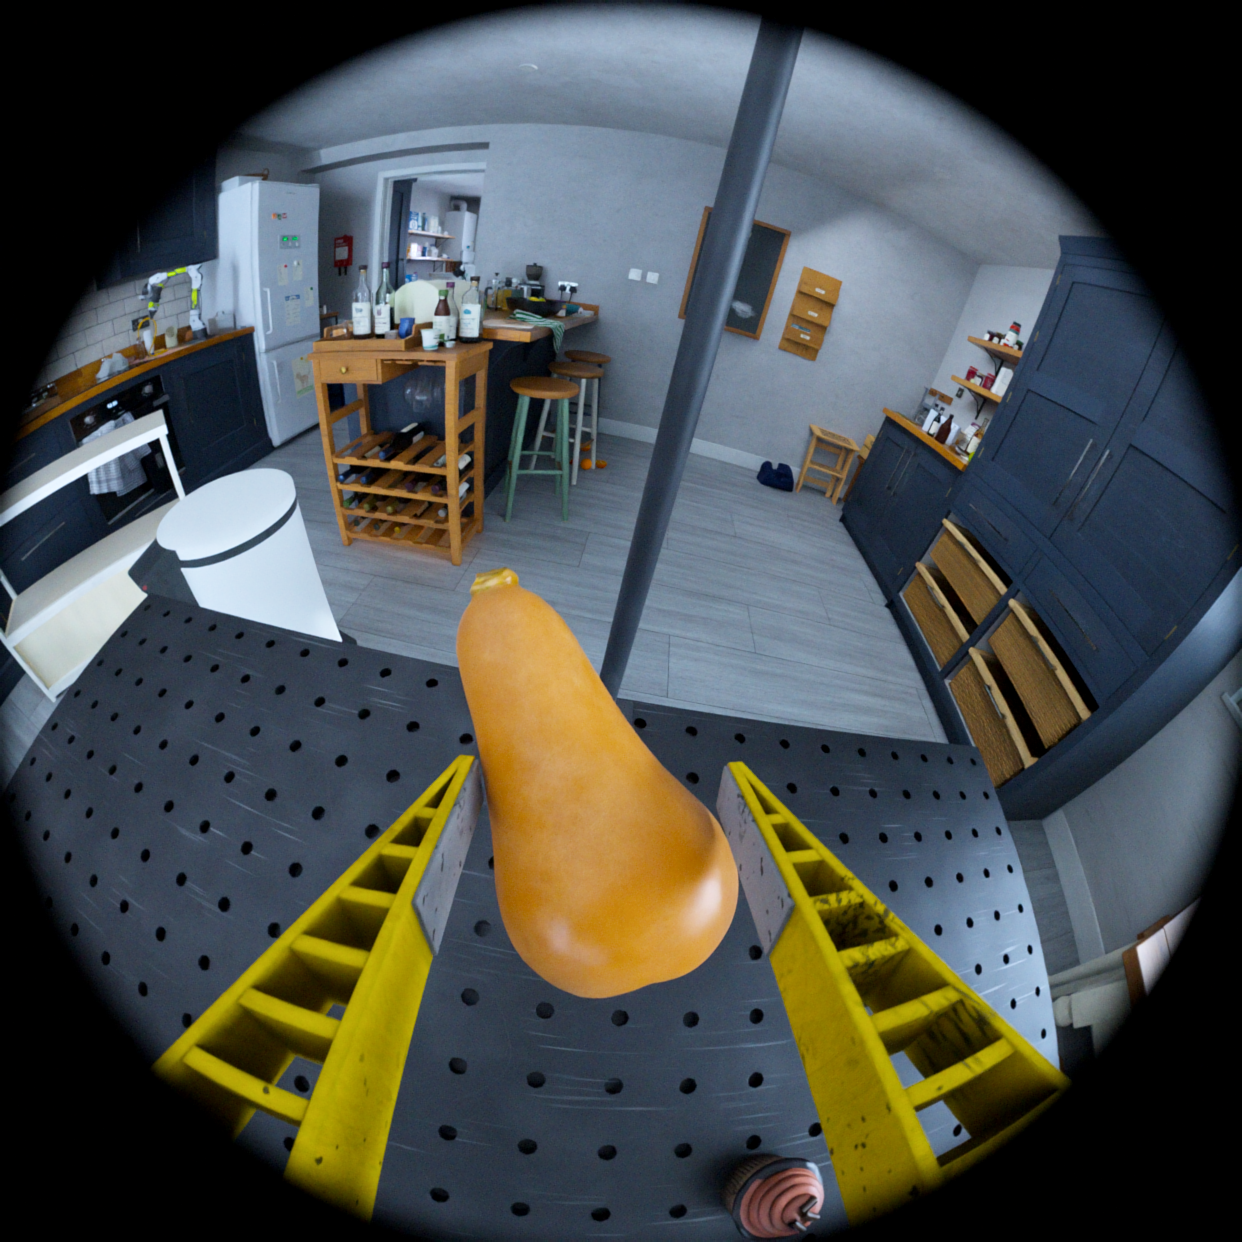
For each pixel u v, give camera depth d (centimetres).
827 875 6.8
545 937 8.0
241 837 23.8
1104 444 77.3
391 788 30.5
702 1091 18.4
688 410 18.2
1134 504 68.6
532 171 177.9
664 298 239.9
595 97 114.4
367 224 209.0
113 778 21.5
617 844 8.5
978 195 92.0
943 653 162.0
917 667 181.8
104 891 15.2
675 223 200.9
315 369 112.1
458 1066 18.2
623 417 306.5
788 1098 17.9
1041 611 107.9
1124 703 70.0
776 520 259.7
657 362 273.6
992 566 176.7
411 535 166.6
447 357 110.7
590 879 8.1
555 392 160.7
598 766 9.3
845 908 5.9
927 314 208.8
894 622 205.4
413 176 187.7
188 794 24.1
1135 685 66.5
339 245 215.5
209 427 165.7
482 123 147.2
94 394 81.9
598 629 159.4
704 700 144.5
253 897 21.1
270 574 72.5
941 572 186.7
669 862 8.5
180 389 133.7
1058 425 97.5
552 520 207.9
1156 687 63.9
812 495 311.5
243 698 32.0
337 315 242.3
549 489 231.2
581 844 8.5
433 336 109.3
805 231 190.3
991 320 171.8
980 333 184.7
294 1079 13.4
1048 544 105.9
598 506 226.2
